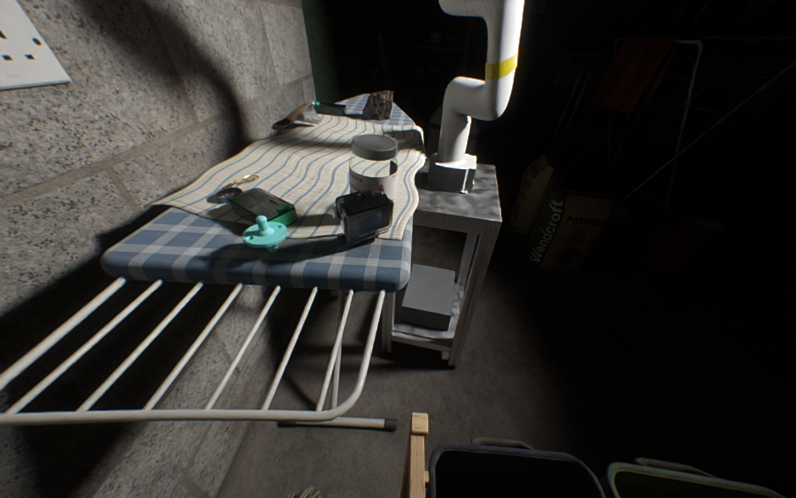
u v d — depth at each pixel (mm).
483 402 1087
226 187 504
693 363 1294
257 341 984
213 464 825
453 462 504
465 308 948
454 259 1730
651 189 2671
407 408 1053
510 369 1195
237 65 788
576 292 1574
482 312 1419
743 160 2861
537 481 537
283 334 1184
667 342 1366
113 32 492
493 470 518
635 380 1208
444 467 518
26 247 404
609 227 1700
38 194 411
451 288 1193
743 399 1194
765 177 2965
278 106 1013
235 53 780
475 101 679
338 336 308
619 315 1468
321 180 557
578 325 1399
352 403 257
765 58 3010
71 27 441
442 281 1222
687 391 1194
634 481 499
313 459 929
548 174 1697
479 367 1192
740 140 2834
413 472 433
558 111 3853
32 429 434
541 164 1791
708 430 1092
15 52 382
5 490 421
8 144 384
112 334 513
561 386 1159
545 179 1722
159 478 652
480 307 1443
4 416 247
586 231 1522
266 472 904
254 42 864
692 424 1101
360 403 1057
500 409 1073
